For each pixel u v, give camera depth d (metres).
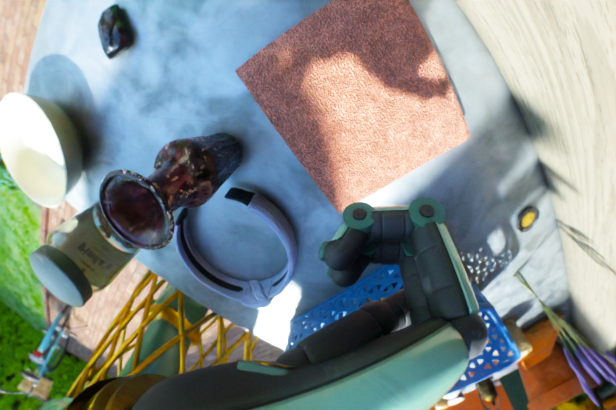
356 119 0.169
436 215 0.074
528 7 0.090
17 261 1.730
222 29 0.164
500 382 0.581
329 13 0.136
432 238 0.068
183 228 0.250
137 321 1.950
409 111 0.162
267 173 0.225
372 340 0.071
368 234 0.082
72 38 0.158
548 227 0.239
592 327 0.263
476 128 0.191
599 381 0.119
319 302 0.310
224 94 0.191
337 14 0.135
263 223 0.252
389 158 0.182
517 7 0.097
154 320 0.403
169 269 0.298
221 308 0.331
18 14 0.694
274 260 0.276
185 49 0.171
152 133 0.208
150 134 0.209
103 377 0.221
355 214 0.082
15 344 2.358
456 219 0.239
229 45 0.171
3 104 0.144
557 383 0.285
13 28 0.725
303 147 0.181
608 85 0.075
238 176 0.228
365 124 0.170
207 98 0.193
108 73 0.178
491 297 0.305
